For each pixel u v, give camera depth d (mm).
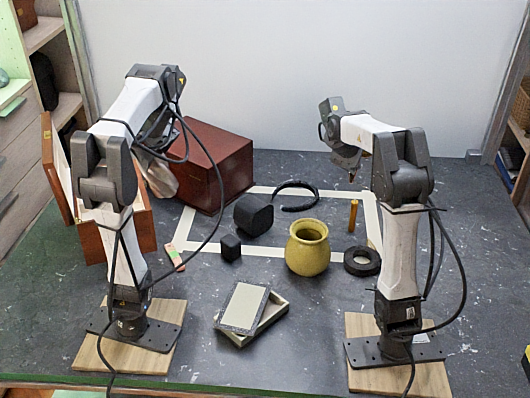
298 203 1532
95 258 1304
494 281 1280
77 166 881
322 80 1632
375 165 938
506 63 1558
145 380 1047
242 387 1033
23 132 1807
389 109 1670
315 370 1065
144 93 964
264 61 1613
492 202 1544
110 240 964
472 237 1413
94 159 896
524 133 2364
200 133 1544
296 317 1177
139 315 1066
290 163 1716
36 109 1881
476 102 1633
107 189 884
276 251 1357
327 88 1646
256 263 1320
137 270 1031
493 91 1609
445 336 1142
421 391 1019
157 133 1141
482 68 1571
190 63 1639
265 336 1133
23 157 1816
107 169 870
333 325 1160
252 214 1348
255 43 1583
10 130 1732
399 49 1557
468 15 1489
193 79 1669
